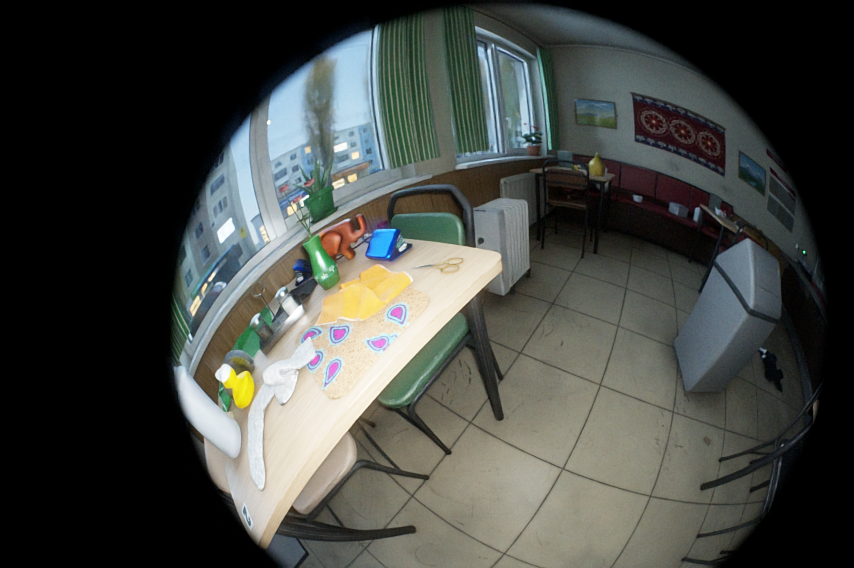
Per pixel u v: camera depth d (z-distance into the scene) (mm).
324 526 264
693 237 1637
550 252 1915
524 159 1547
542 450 795
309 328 300
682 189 1553
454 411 955
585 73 1035
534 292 1513
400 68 319
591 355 1106
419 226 584
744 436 498
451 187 467
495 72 900
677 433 707
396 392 511
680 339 982
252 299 429
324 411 191
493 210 1035
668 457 640
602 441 781
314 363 241
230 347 337
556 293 1489
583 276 1616
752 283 376
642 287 1484
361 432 866
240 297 365
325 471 332
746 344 494
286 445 147
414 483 704
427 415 944
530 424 885
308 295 390
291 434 160
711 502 353
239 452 98
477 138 955
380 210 865
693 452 605
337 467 348
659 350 1064
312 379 225
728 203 1187
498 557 460
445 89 684
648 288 1472
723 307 587
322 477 317
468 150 1005
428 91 537
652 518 453
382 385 239
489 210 1041
